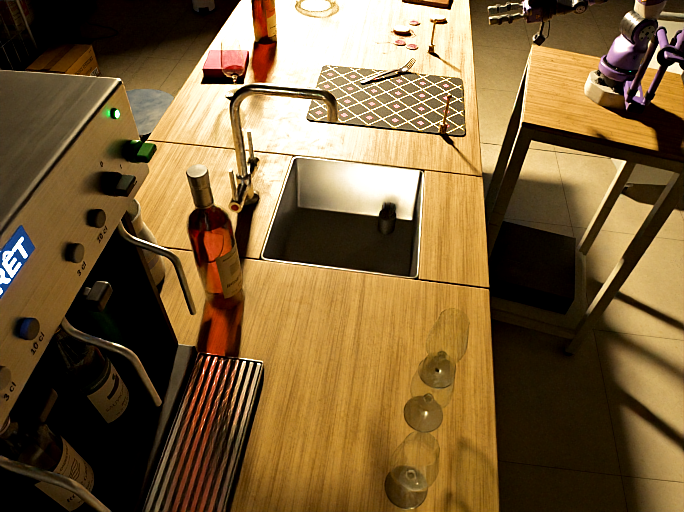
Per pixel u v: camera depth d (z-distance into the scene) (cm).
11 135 43.1
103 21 382.5
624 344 204.5
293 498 74.2
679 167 131.1
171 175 120.5
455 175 123.0
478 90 327.8
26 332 38.9
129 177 49.7
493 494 75.1
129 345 83.5
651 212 146.1
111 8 398.0
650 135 134.2
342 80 149.6
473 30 385.0
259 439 79.8
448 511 73.4
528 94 145.3
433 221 112.5
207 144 128.6
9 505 66.3
